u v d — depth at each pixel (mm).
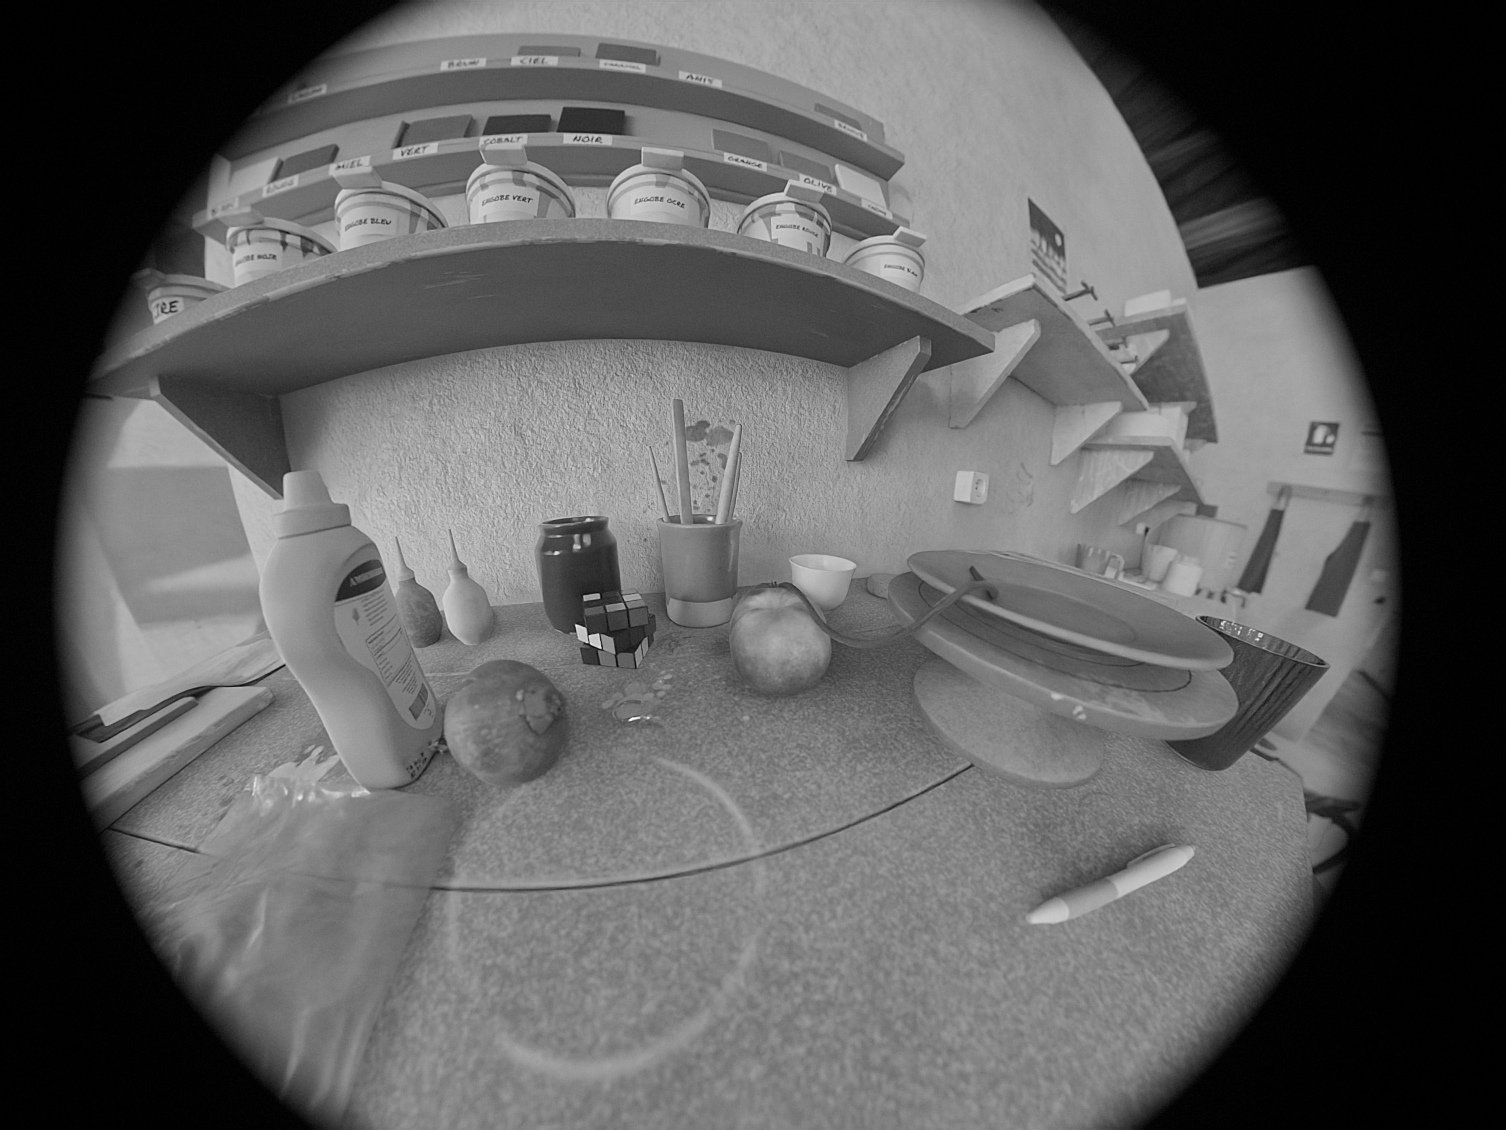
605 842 123
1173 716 65
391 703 124
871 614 397
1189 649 78
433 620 282
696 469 431
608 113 181
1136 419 480
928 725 195
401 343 219
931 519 573
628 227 159
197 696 105
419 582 369
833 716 216
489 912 81
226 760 87
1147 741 134
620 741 191
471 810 125
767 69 189
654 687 250
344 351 188
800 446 456
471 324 231
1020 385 520
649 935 86
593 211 257
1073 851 90
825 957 77
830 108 220
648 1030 55
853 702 230
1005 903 80
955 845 112
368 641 115
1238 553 814
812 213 209
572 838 123
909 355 305
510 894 91
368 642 115
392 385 268
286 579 77
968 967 63
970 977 60
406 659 150
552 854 113
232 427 151
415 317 187
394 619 145
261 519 243
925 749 177
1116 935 51
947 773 156
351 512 301
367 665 111
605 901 97
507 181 137
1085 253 419
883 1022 54
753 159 228
